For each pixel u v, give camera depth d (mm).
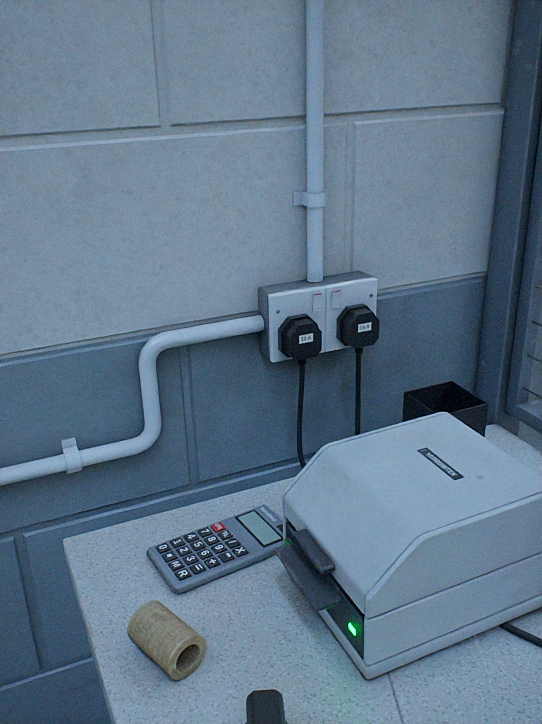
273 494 901
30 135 721
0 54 682
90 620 711
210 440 937
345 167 874
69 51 705
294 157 841
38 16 684
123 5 710
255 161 823
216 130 796
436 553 604
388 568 596
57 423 843
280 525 824
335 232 899
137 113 752
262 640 682
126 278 812
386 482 665
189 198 808
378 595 594
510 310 992
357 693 624
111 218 781
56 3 686
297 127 830
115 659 665
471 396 922
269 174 836
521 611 687
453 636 657
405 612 616
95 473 887
